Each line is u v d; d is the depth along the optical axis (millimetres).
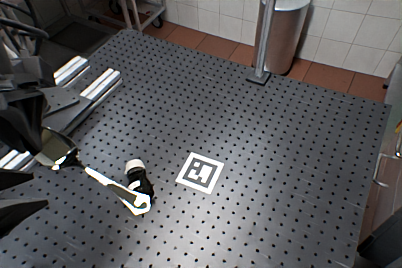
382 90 2136
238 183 727
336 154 772
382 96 2102
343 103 878
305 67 2321
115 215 688
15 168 737
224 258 623
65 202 717
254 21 2354
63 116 817
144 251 637
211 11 2477
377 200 1024
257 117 857
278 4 1856
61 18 2444
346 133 812
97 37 2285
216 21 2518
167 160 775
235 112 872
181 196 710
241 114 866
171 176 745
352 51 2175
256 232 654
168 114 875
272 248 633
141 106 898
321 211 680
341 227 658
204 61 1020
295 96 903
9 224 373
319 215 675
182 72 989
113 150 801
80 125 858
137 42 1095
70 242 656
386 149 1180
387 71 2170
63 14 2511
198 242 644
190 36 2625
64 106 826
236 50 2486
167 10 2690
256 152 782
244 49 2489
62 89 867
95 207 702
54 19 2458
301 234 650
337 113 858
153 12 2560
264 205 691
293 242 640
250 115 863
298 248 633
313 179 729
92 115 881
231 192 713
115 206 701
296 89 928
